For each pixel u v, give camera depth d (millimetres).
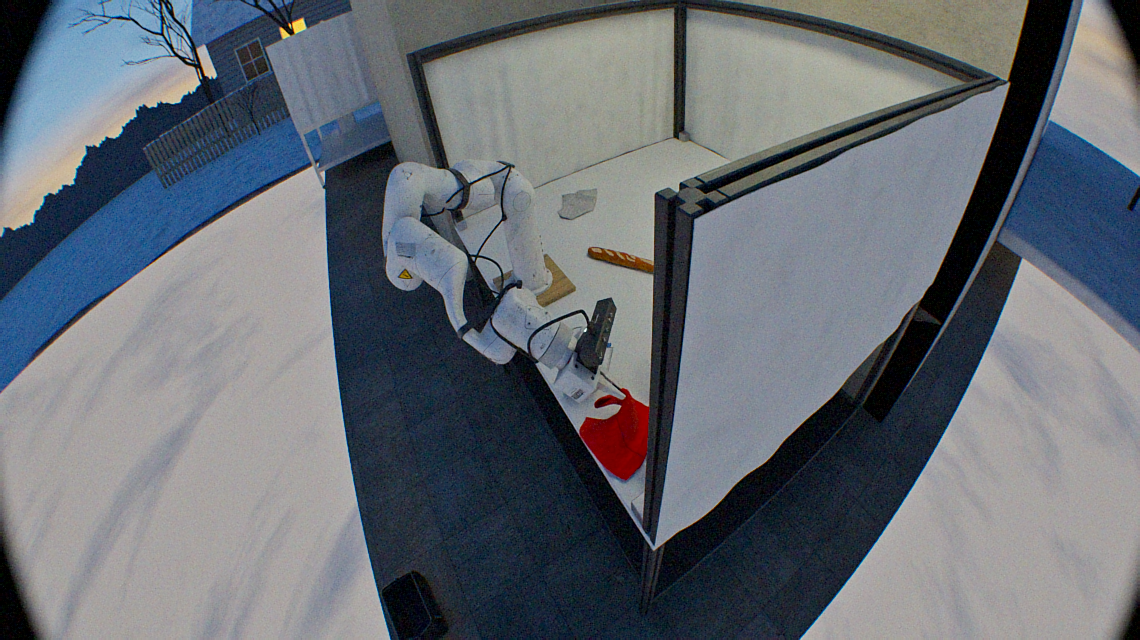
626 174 1620
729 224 276
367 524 1590
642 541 1242
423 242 717
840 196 348
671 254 307
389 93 2740
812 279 410
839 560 1274
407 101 2011
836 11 1072
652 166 1649
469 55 1206
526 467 1720
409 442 1861
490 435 1847
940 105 416
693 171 1588
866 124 366
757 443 655
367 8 2198
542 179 1625
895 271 618
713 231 270
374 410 2012
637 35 1465
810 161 301
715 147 1693
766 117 1371
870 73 945
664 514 587
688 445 471
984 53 722
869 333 743
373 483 1725
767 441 678
